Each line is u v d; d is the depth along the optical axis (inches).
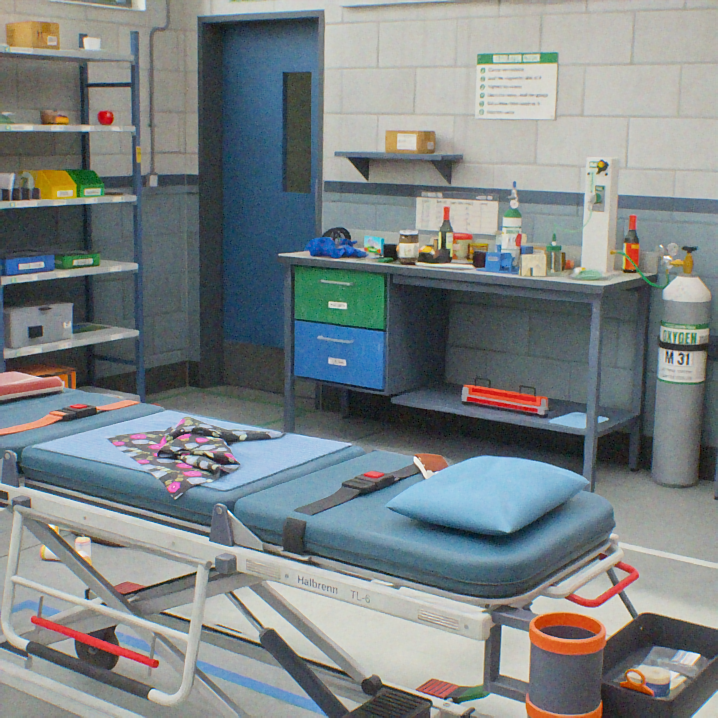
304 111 306.64
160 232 271.05
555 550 85.94
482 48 227.24
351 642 144.46
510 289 206.84
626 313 218.27
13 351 221.08
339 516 90.12
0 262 216.08
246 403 267.65
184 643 143.40
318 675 113.97
